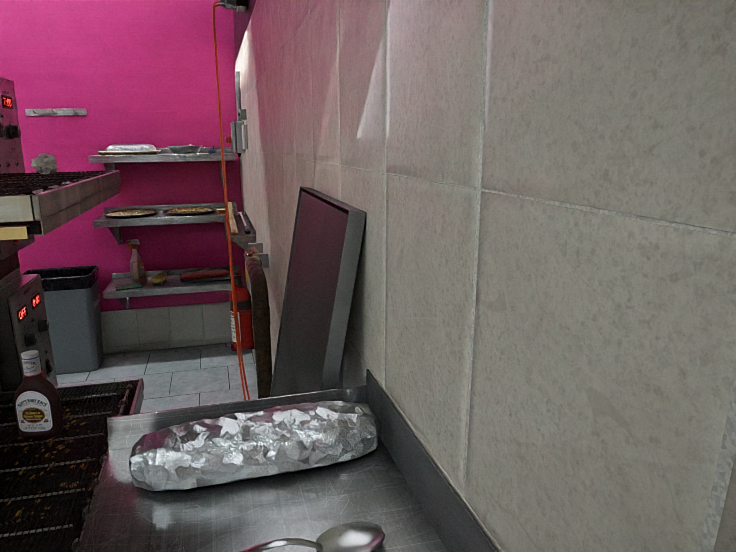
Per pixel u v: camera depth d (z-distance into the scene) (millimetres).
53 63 2924
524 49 301
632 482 242
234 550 455
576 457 281
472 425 402
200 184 3310
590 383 267
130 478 553
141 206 3237
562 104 273
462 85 378
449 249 420
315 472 568
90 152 3088
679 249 209
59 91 2966
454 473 440
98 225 2876
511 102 319
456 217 404
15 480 1261
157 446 527
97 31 2950
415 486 525
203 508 509
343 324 665
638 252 230
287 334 960
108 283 3289
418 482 515
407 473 546
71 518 1084
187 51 3110
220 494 530
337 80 735
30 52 2878
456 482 438
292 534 475
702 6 189
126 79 3052
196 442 532
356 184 676
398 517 498
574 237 272
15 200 818
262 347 1616
